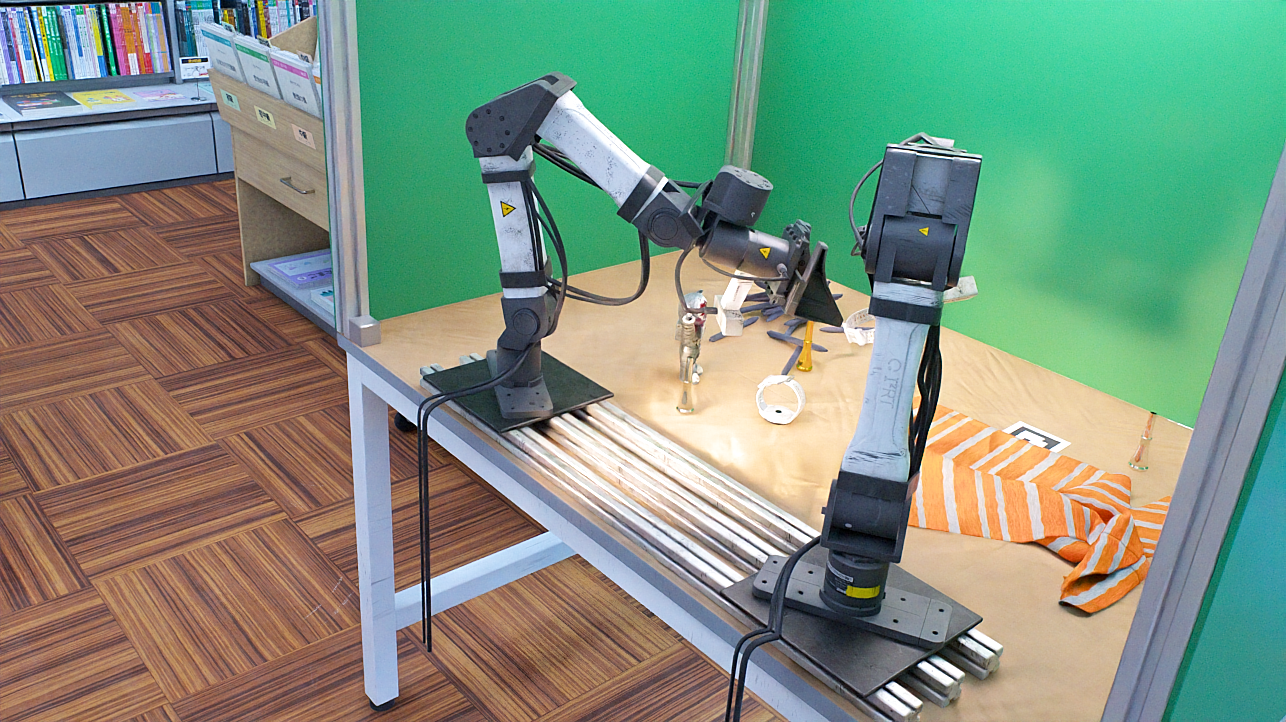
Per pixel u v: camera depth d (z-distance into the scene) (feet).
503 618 7.753
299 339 11.682
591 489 4.408
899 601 3.784
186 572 7.999
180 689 6.933
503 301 4.880
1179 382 5.434
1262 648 3.003
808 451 4.999
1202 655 2.599
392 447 9.782
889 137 6.414
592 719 6.920
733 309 4.736
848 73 6.531
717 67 6.965
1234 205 5.044
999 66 5.777
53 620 7.442
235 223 14.852
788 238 4.695
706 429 5.128
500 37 5.855
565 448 4.888
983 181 6.008
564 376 5.269
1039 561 4.321
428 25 5.556
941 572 4.214
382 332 5.879
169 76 16.617
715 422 5.195
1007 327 6.106
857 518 3.628
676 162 7.037
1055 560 4.334
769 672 3.743
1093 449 5.186
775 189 7.197
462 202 6.082
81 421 9.855
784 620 3.704
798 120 6.911
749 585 3.867
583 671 7.312
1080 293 5.726
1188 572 2.509
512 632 7.624
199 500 8.843
